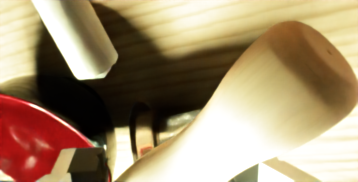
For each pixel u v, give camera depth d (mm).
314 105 77
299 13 189
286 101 79
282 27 84
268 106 81
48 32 255
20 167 298
